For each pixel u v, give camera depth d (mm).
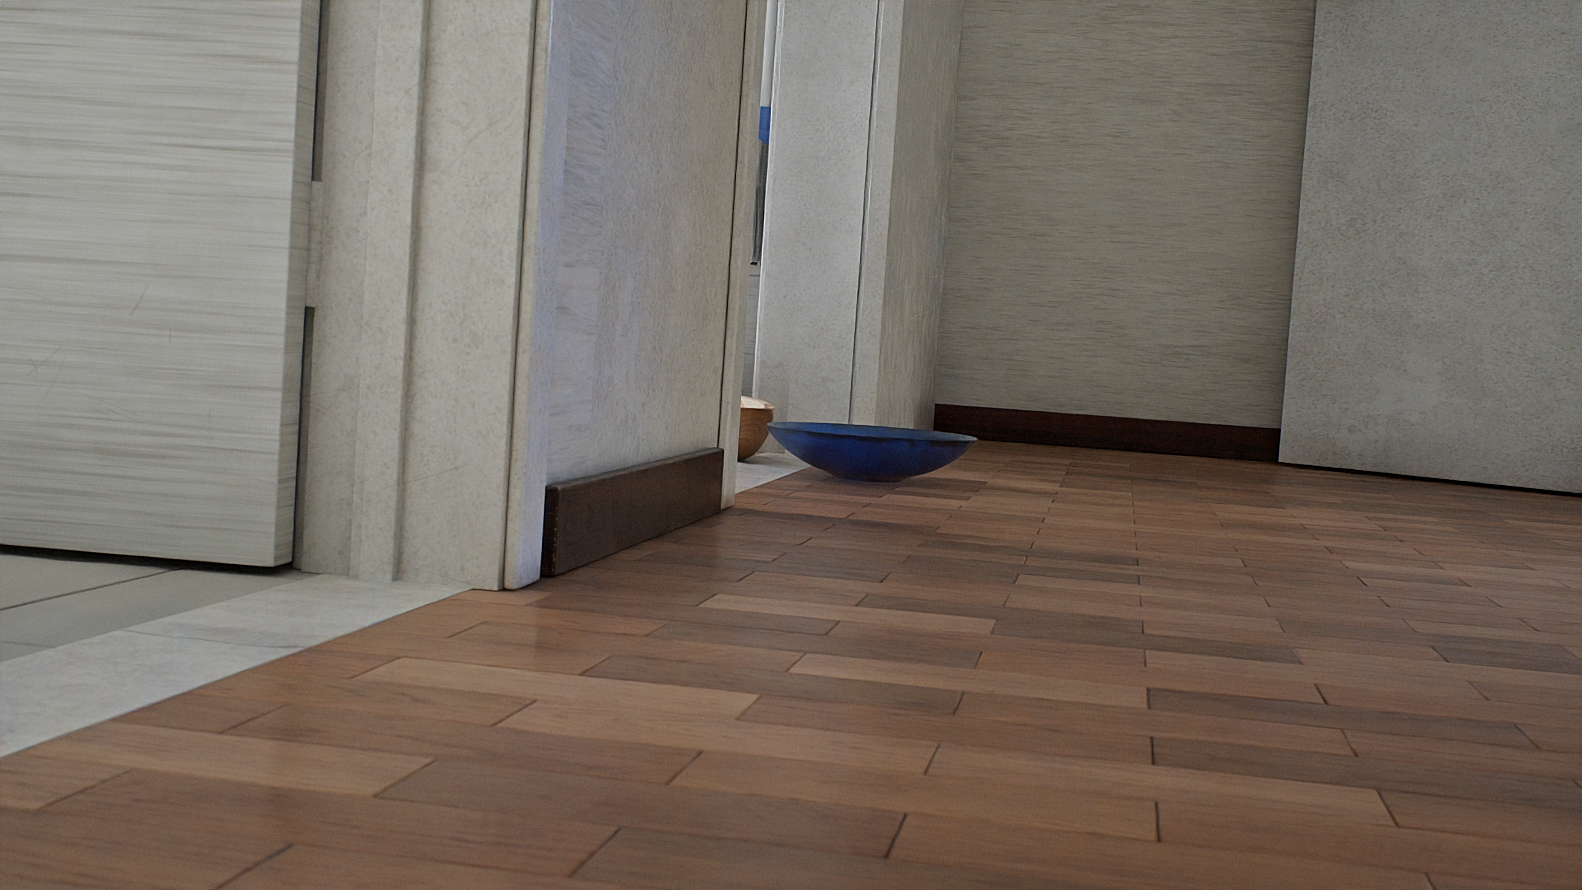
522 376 1288
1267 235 3698
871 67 2883
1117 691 1066
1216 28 3697
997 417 3803
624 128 1522
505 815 715
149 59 1269
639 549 1584
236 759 774
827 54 2895
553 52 1284
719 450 1920
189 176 1270
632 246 1575
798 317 2924
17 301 1290
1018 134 3782
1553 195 3237
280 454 1275
